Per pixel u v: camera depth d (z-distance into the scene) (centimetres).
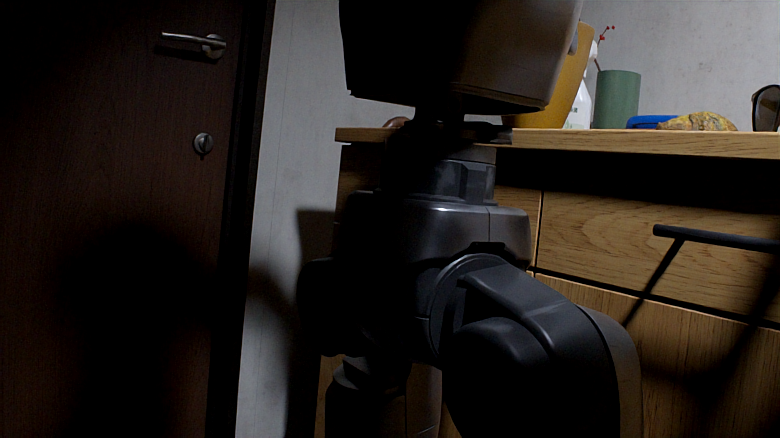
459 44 42.5
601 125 106.6
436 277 44.0
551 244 76.9
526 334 38.7
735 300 58.2
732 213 59.1
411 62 44.4
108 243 125.7
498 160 85.3
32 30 115.1
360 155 113.3
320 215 142.3
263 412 137.3
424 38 43.2
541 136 77.4
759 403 55.3
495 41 43.5
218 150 137.4
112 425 127.8
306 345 142.3
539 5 43.5
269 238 135.8
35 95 116.3
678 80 108.0
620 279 68.6
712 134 59.8
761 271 56.4
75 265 122.3
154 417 132.7
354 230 49.5
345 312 53.7
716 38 102.7
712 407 58.9
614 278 69.3
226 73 137.2
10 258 115.5
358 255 48.4
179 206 133.4
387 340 46.7
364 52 49.8
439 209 43.9
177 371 135.1
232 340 132.0
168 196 132.0
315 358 143.8
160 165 130.6
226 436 132.0
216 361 137.3
